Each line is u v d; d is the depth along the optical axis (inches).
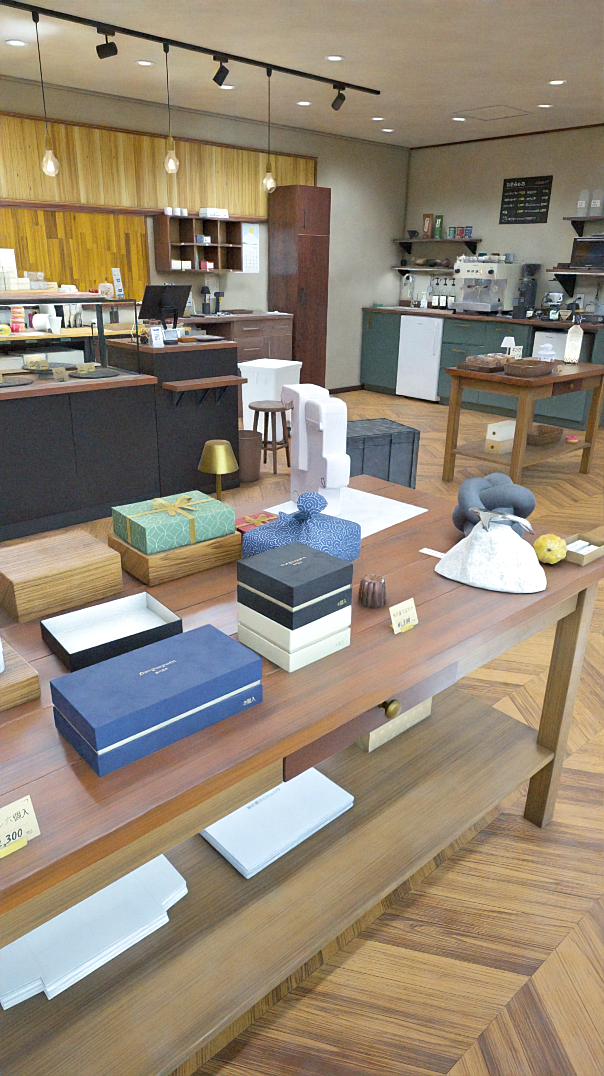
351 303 298.36
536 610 52.56
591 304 254.44
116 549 56.29
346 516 68.77
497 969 57.00
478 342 265.46
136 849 34.70
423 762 66.18
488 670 99.13
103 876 33.75
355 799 61.45
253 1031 52.07
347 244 287.41
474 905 62.66
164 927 49.34
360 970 56.71
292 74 179.78
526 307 250.77
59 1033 42.47
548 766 68.77
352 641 46.14
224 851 54.79
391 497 74.79
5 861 28.85
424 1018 53.19
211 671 37.23
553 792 70.47
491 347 261.87
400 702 47.04
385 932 59.97
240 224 241.39
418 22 141.92
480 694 93.54
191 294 246.00
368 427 168.03
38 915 31.78
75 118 204.45
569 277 254.30
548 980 56.19
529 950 58.63
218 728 37.30
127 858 34.47
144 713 34.24
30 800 30.00
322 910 50.86
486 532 53.90
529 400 163.09
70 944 46.65
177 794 32.67
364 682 41.65
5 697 38.18
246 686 38.57
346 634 45.14
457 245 289.31
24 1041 42.00
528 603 51.80
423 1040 51.68
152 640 44.84
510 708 90.69
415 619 48.38
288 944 48.27
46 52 167.46
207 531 55.73
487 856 67.89
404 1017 53.23
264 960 47.14
